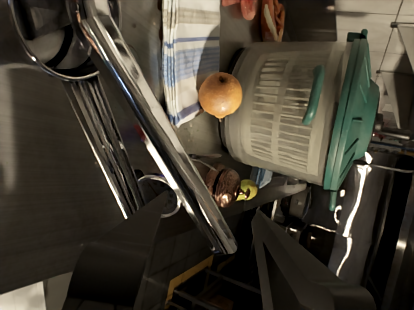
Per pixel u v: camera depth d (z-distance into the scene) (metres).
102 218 0.373
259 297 4.502
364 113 0.547
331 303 0.102
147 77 0.395
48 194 0.295
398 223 4.160
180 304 2.826
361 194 4.592
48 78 0.269
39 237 0.294
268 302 0.139
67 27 0.264
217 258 3.545
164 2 0.379
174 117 0.442
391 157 4.460
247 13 0.635
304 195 4.253
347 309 0.101
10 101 0.242
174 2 0.379
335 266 4.664
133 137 0.394
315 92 0.477
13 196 0.261
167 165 0.208
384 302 3.502
